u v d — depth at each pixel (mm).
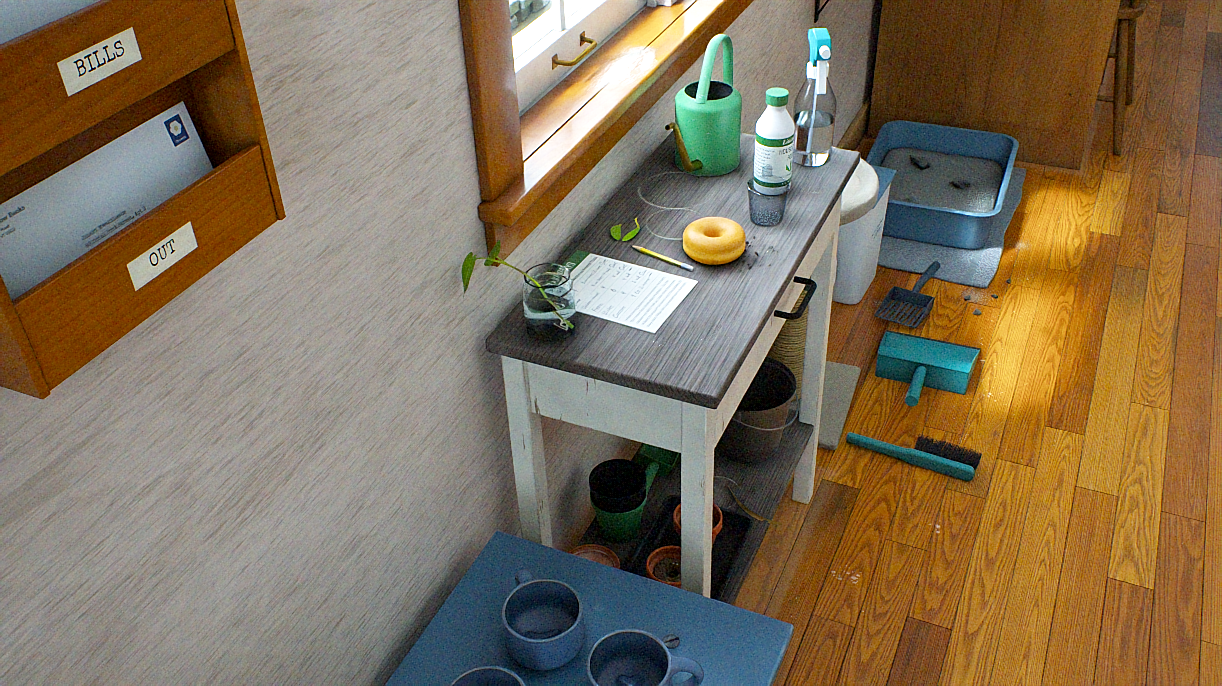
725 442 2154
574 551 1959
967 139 3472
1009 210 3315
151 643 1089
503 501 1770
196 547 1117
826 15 2992
